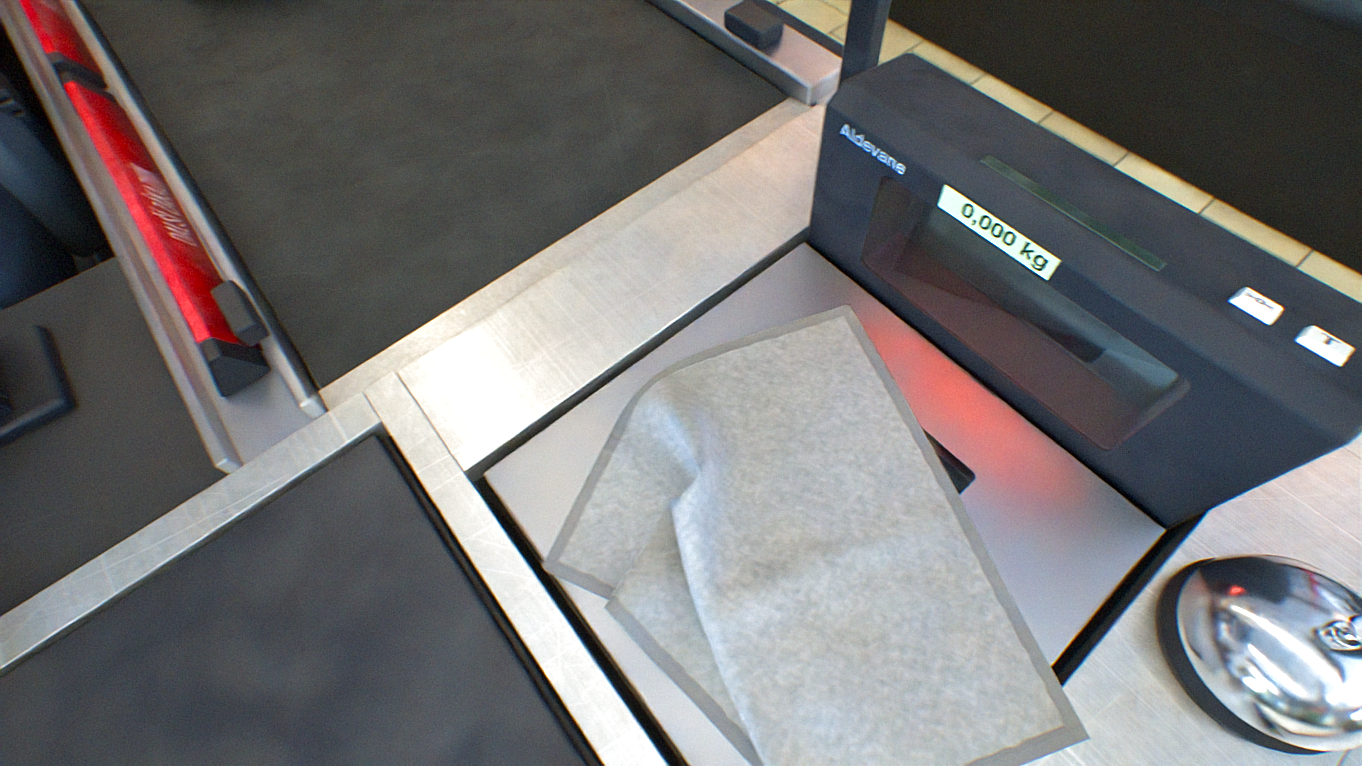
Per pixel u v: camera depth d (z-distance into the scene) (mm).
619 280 471
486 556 372
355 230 512
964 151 344
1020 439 394
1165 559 357
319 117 587
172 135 582
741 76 589
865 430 400
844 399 412
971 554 359
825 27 1977
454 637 351
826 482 384
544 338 448
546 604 357
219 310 457
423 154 554
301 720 333
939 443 396
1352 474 374
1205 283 296
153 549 383
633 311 457
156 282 496
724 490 379
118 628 361
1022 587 350
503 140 559
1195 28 1387
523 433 417
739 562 357
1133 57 1510
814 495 380
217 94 610
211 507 395
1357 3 1183
